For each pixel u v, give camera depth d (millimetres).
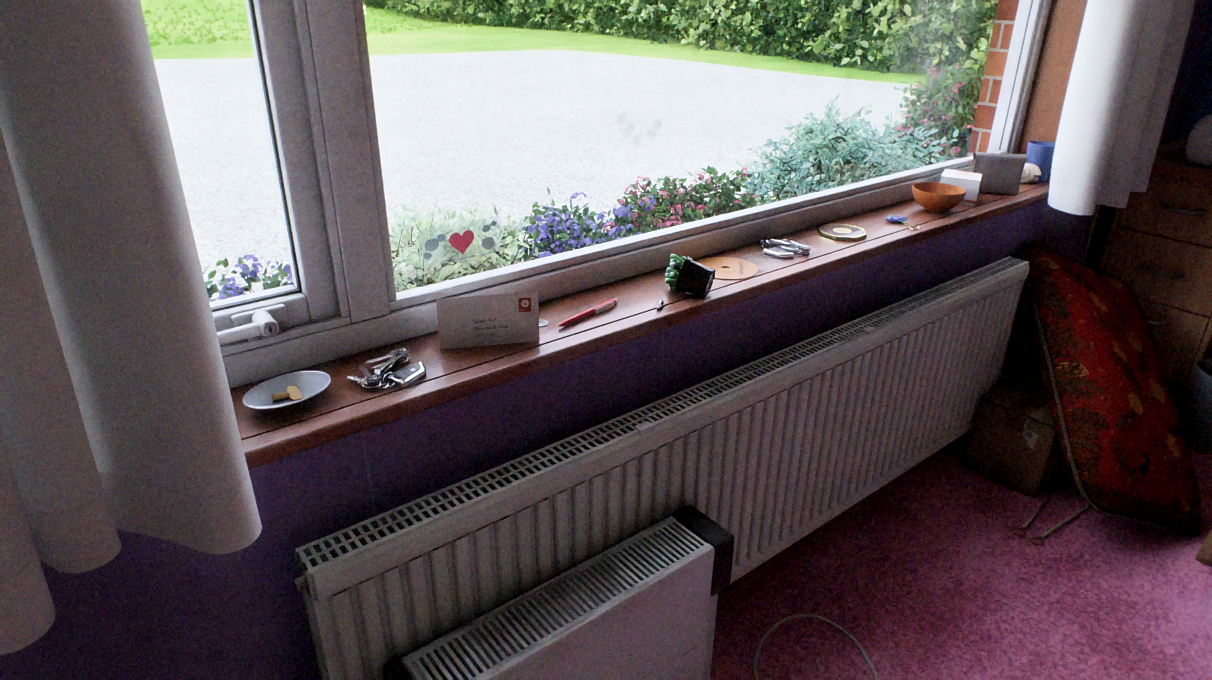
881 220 1729
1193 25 2366
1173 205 2200
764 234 1578
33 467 676
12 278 614
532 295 1104
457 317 1092
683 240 1433
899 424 1772
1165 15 1760
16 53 562
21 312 625
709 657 1362
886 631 1570
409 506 1019
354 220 1020
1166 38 1929
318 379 988
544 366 1101
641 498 1248
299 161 964
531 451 1192
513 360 1079
